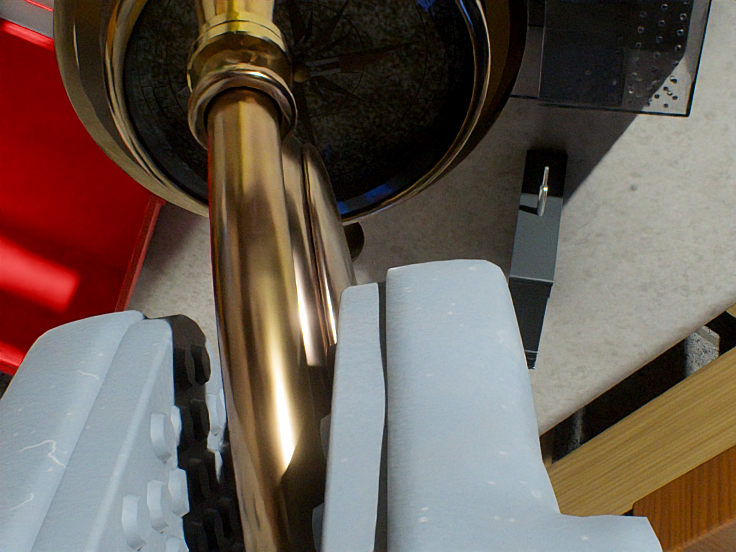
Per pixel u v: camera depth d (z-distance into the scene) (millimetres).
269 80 85
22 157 504
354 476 58
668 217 471
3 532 58
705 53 416
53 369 74
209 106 86
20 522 59
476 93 160
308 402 69
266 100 86
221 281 72
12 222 533
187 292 553
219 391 88
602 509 750
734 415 685
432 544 50
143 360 74
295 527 66
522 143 458
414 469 56
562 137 452
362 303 76
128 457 64
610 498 749
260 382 68
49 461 64
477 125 178
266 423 67
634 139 447
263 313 70
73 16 158
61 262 533
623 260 491
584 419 1162
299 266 95
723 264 483
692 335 1360
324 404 92
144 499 63
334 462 59
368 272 522
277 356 69
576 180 466
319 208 100
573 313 518
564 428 1137
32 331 503
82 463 64
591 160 458
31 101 481
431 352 67
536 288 423
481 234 495
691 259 484
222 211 76
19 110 485
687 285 494
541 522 51
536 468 57
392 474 57
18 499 61
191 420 76
